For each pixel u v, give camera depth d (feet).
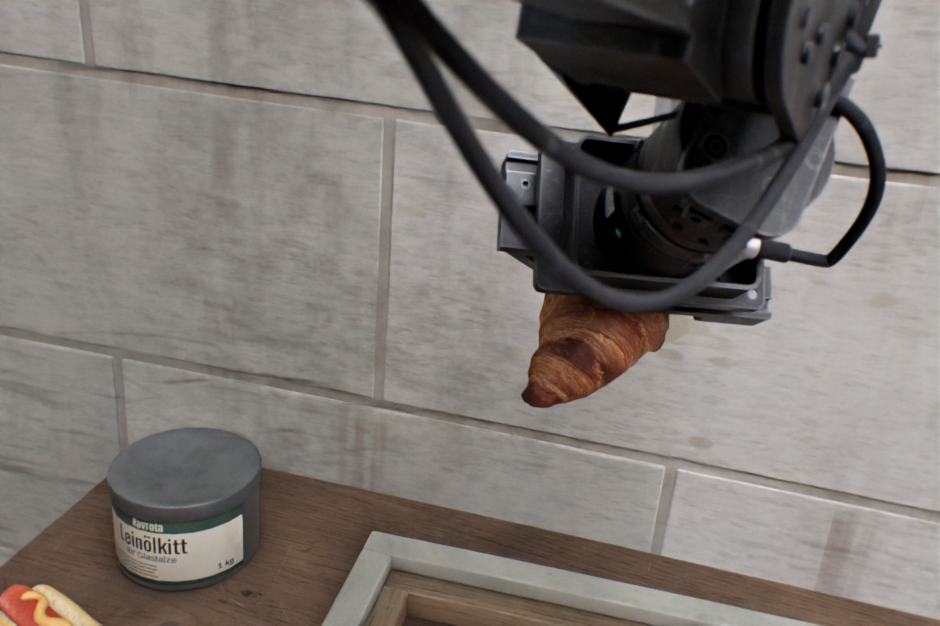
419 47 0.557
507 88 2.116
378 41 2.151
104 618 1.992
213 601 2.060
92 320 2.681
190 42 2.273
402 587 2.050
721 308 1.342
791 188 1.000
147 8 2.268
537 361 1.417
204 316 2.577
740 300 1.336
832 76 0.931
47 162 2.515
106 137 2.439
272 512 2.374
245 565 2.172
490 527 2.385
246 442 2.238
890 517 2.280
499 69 2.104
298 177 2.341
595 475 2.443
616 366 1.434
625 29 0.727
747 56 0.761
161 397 2.718
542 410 2.413
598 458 2.421
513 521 2.566
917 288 2.055
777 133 1.011
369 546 2.101
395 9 0.539
